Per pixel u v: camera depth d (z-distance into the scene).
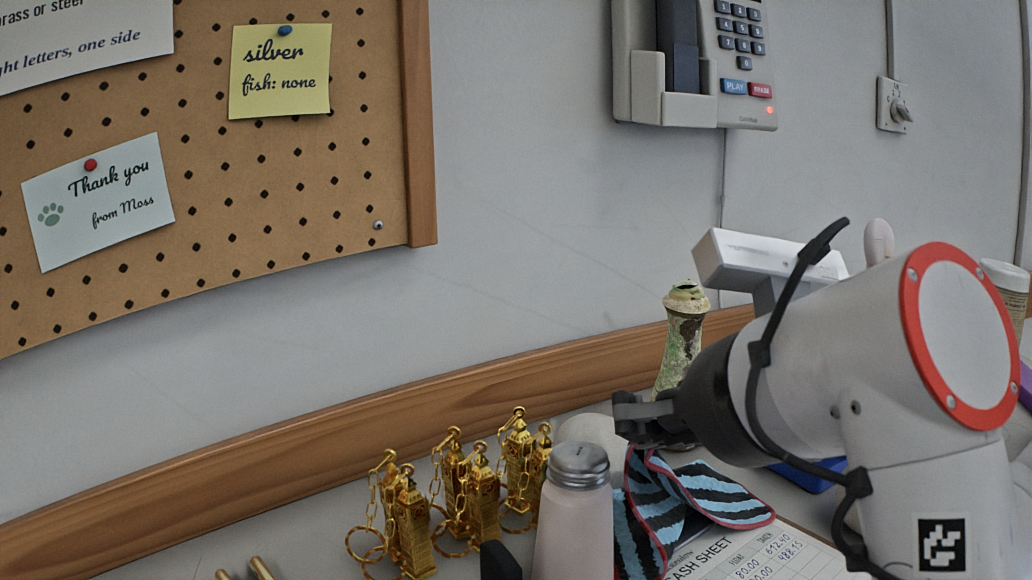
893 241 0.702
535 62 0.589
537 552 0.547
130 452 0.589
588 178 0.685
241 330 0.591
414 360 0.693
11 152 0.396
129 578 0.603
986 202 1.126
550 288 0.730
